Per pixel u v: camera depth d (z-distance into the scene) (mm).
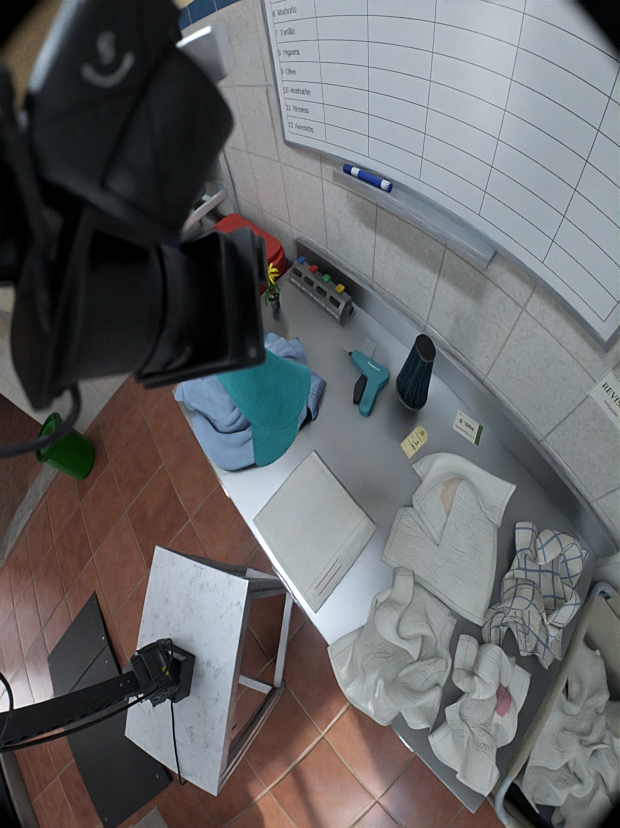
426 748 423
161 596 635
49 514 1750
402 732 447
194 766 469
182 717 518
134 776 994
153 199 71
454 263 516
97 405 1986
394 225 588
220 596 621
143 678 393
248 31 471
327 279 820
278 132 667
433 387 721
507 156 295
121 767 1011
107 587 1481
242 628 600
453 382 686
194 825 917
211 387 684
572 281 309
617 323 265
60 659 1293
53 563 1585
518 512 566
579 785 321
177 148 67
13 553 1663
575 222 259
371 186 497
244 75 591
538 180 276
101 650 1289
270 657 1258
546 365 442
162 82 53
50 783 936
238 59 559
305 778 1006
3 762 835
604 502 425
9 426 2291
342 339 819
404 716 450
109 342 85
